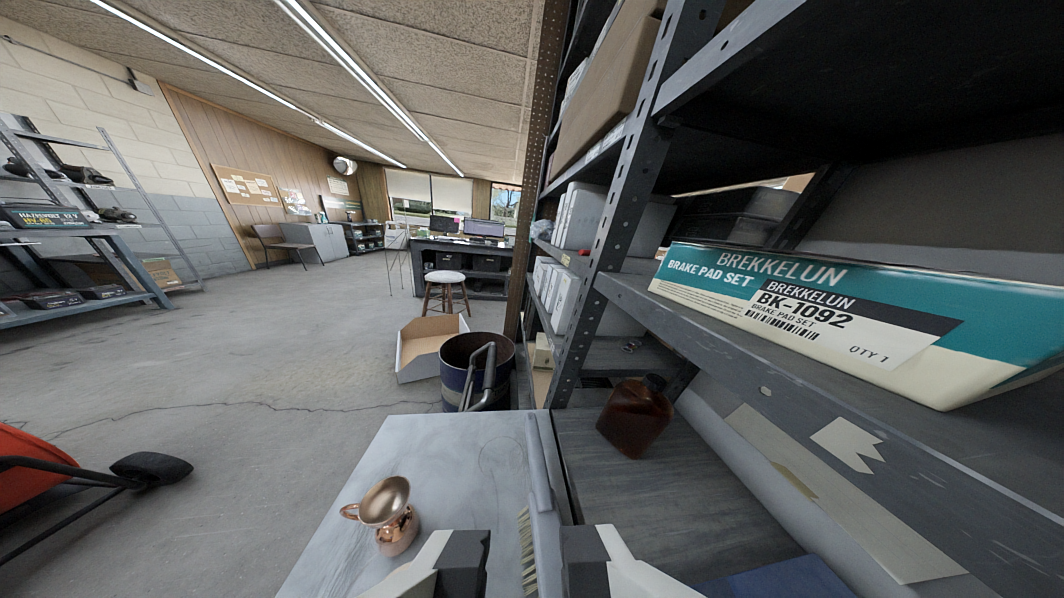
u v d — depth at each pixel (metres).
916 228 0.233
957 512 0.061
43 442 0.594
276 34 1.385
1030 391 0.108
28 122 1.617
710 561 0.266
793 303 0.122
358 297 2.670
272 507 0.790
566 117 0.567
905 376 0.090
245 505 0.787
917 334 0.087
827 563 0.268
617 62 0.278
